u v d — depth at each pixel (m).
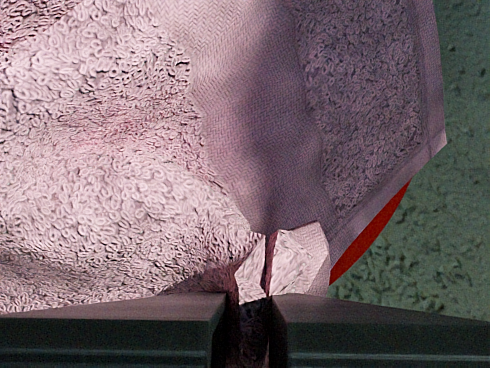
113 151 0.196
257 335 0.187
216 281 0.197
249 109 0.213
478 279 0.316
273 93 0.214
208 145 0.214
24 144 0.178
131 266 0.196
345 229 0.252
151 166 0.192
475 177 0.305
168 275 0.202
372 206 0.257
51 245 0.185
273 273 0.187
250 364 0.188
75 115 0.183
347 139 0.238
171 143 0.211
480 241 0.311
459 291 0.323
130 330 0.108
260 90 0.212
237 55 0.200
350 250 0.277
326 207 0.244
